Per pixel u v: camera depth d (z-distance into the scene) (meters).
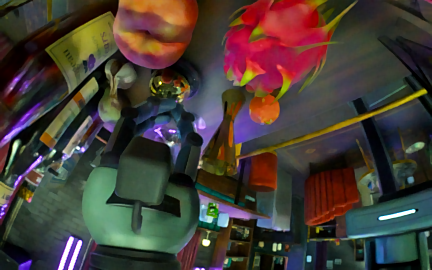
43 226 1.055
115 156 0.100
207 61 0.211
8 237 0.670
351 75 0.169
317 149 1.612
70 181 1.517
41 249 0.911
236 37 0.118
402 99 0.122
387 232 0.218
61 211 1.294
